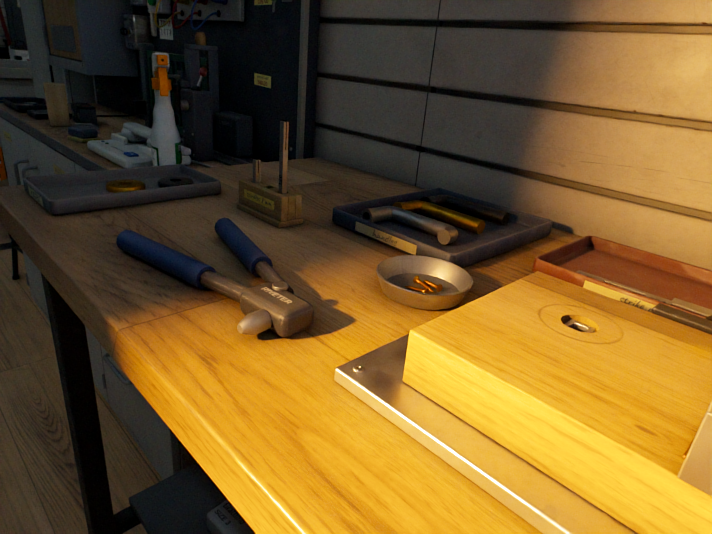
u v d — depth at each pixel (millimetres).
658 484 223
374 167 968
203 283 444
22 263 2436
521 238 626
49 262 504
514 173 770
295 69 1010
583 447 245
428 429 291
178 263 458
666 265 583
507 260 588
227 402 316
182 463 1134
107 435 1441
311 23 973
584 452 245
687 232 612
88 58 1446
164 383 331
